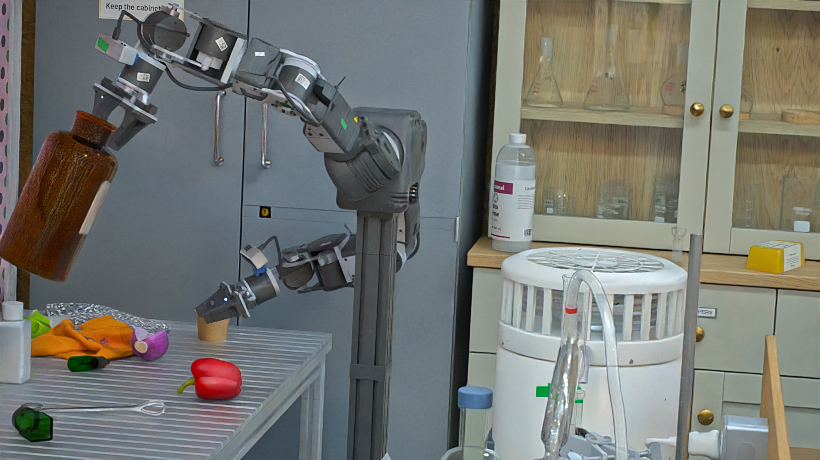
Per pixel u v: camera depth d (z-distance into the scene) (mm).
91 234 4401
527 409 2513
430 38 4236
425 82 4250
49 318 4091
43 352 3833
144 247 4388
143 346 3800
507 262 2559
